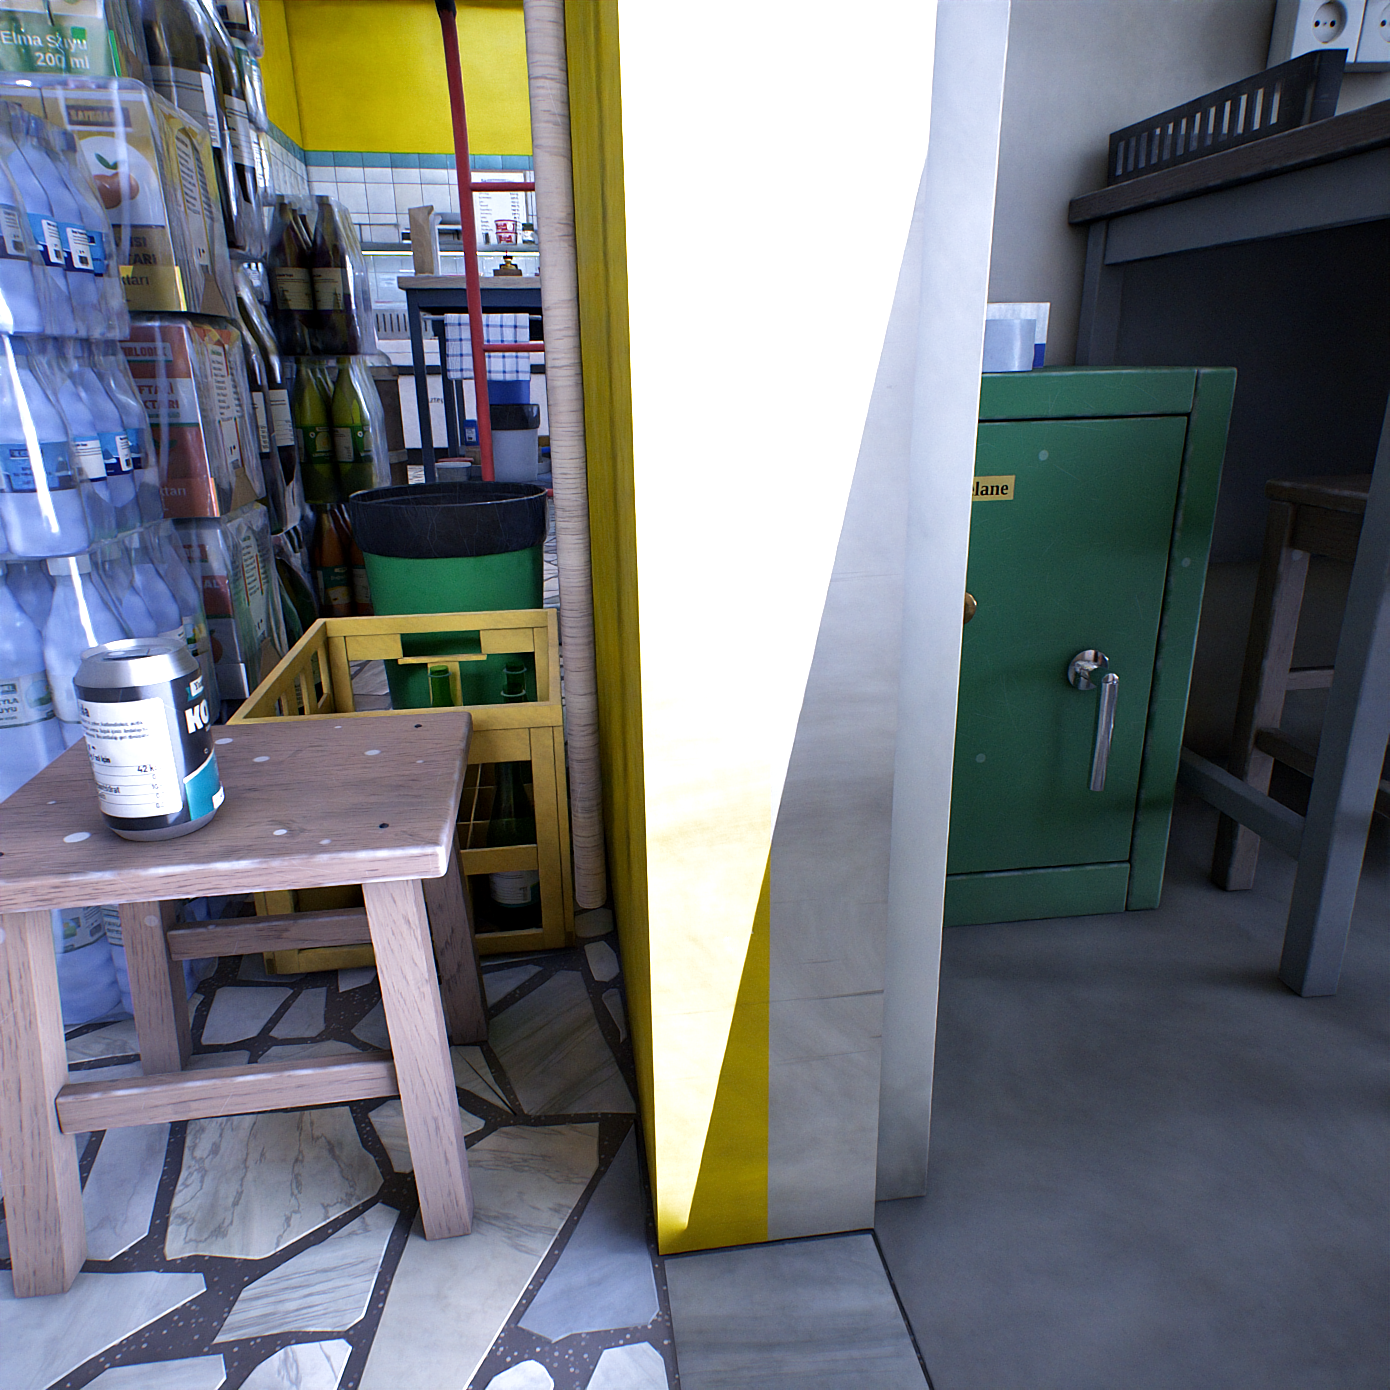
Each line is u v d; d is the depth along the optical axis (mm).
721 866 620
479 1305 670
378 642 1321
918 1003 696
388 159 7638
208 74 1235
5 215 778
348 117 7527
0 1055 641
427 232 3409
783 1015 659
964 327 562
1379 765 904
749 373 533
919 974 689
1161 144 1134
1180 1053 898
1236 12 1235
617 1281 685
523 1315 663
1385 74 1280
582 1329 653
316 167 7592
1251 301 1306
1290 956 983
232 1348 648
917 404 572
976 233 548
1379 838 1285
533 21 605
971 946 1060
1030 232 1277
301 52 7372
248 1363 639
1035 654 1011
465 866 1010
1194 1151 790
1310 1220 730
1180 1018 944
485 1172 777
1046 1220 729
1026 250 1283
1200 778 1110
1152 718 1050
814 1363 629
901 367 543
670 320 520
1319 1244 711
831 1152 698
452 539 1497
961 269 553
